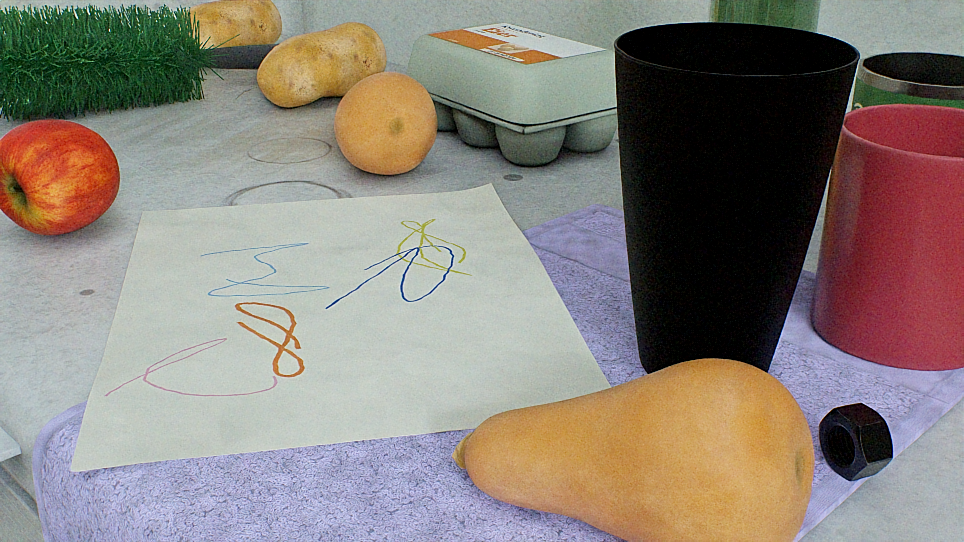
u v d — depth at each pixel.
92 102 0.823
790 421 0.323
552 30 0.992
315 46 0.838
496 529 0.363
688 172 0.383
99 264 0.575
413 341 0.486
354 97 0.674
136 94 0.884
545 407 0.363
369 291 0.534
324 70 0.836
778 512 0.311
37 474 0.427
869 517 0.375
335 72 0.842
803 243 0.407
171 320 0.512
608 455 0.330
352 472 0.394
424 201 0.661
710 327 0.414
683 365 0.337
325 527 0.364
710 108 0.368
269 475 0.392
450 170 0.717
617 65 0.400
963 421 0.432
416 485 0.386
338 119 0.681
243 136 0.787
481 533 0.361
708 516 0.308
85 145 0.587
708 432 0.311
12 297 0.538
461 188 0.685
